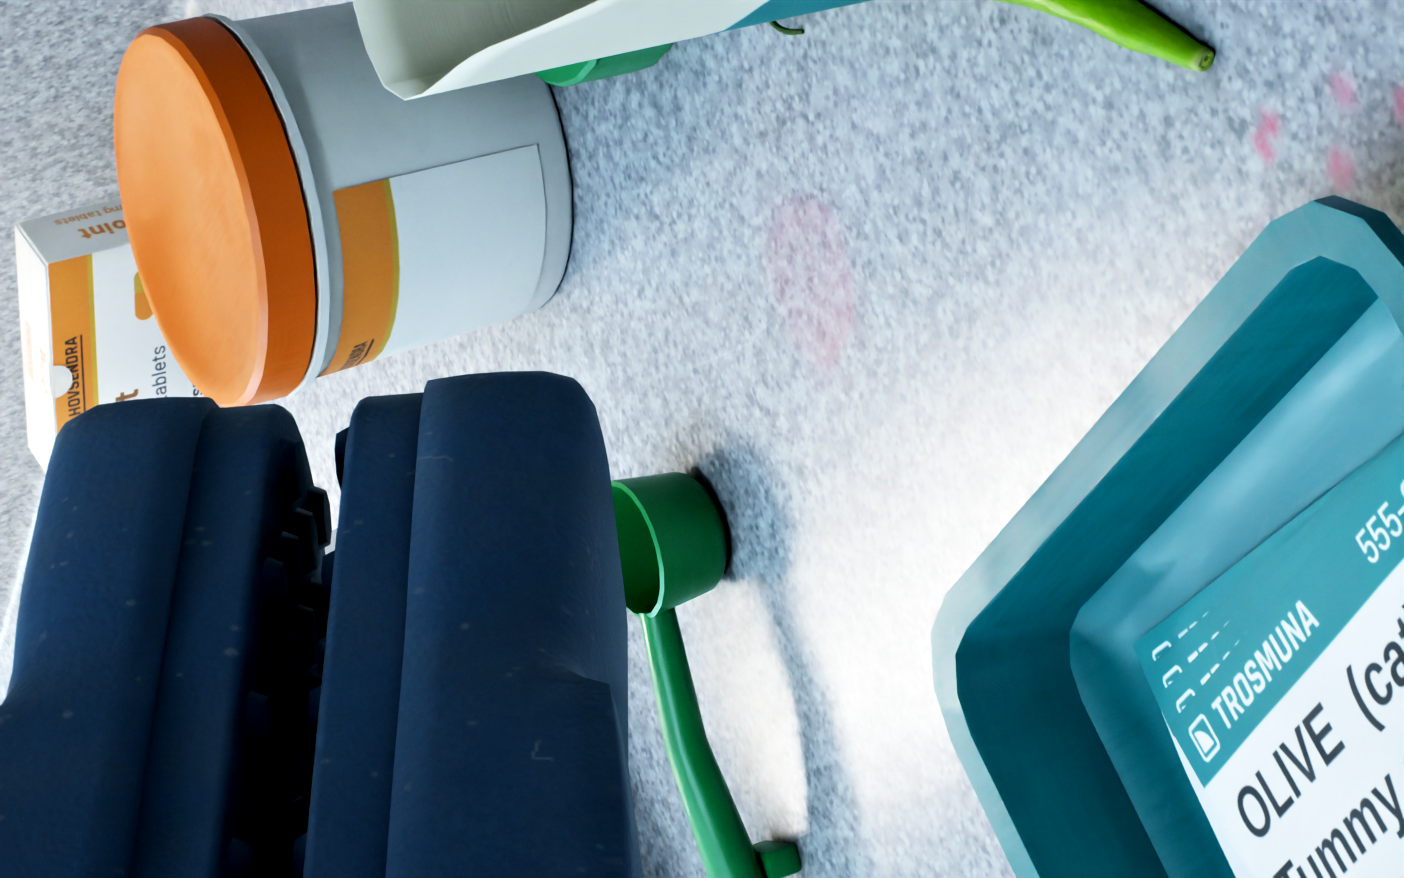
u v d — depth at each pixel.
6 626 1.270
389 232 0.701
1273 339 0.481
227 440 0.141
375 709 0.127
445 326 0.730
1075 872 0.565
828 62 0.614
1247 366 0.488
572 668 0.129
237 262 0.700
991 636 0.570
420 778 0.122
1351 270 0.465
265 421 0.142
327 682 0.128
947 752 0.640
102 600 0.132
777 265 0.651
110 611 0.132
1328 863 0.519
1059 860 0.565
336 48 0.707
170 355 0.960
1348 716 0.505
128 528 0.136
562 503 0.136
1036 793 0.570
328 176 0.693
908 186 0.600
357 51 0.708
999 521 0.601
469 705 0.125
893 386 0.623
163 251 0.743
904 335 0.615
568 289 0.740
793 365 0.656
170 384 0.966
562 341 0.749
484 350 0.790
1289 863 0.529
